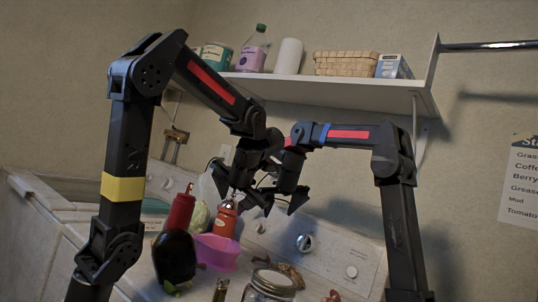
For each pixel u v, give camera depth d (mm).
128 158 447
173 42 452
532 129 854
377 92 898
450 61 1010
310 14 1398
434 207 948
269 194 817
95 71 1561
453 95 984
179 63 484
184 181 1407
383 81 828
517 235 825
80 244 762
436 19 1065
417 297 510
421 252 561
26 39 1327
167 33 456
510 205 845
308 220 1016
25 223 1004
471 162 917
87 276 439
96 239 466
